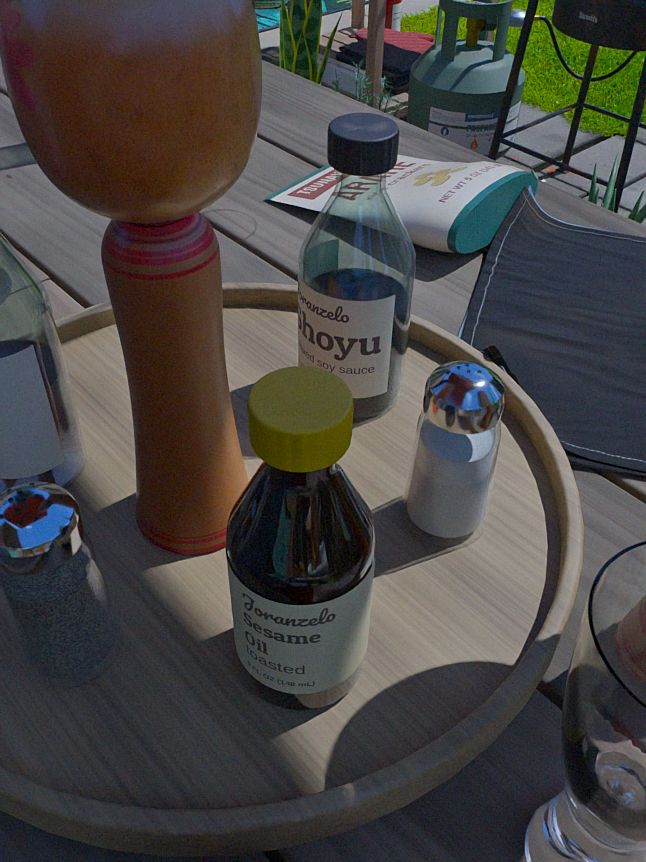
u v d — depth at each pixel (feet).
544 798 1.069
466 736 0.990
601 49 10.236
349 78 7.878
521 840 1.030
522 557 1.244
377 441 1.424
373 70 7.356
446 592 1.195
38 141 0.799
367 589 0.944
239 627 0.986
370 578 0.940
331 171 2.330
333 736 1.033
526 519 1.299
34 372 1.156
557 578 1.216
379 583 1.205
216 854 0.950
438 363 1.584
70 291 1.923
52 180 0.841
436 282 1.953
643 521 1.417
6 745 1.018
